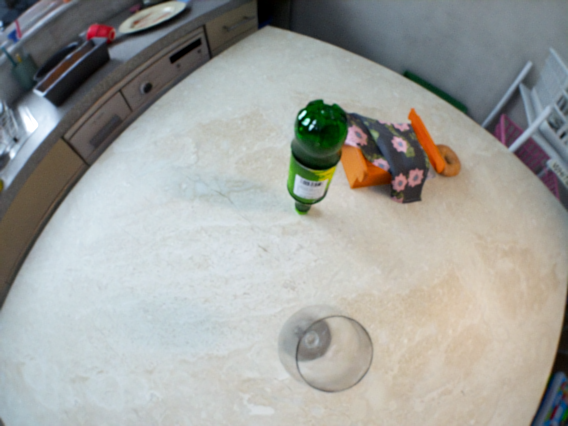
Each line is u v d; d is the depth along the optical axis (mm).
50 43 551
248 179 472
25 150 407
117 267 407
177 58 690
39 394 285
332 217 439
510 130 774
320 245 420
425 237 420
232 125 527
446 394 302
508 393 274
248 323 372
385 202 449
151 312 377
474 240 413
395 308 373
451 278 387
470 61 699
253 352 354
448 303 369
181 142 514
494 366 307
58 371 316
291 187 348
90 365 331
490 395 283
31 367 308
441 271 393
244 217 442
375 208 444
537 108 464
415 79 949
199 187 467
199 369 342
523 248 398
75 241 427
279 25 1132
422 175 421
